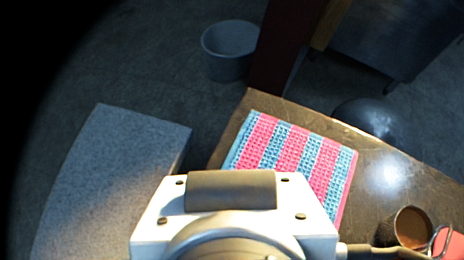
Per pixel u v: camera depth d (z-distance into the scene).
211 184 0.143
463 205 0.563
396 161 0.520
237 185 0.147
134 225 0.596
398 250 0.174
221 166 0.410
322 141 0.472
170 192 0.158
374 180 0.496
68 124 0.875
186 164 1.088
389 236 0.440
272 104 0.455
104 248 0.557
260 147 0.433
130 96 1.019
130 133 0.615
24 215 0.742
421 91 1.628
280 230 0.123
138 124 0.626
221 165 0.410
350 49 1.242
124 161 0.602
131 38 1.034
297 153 0.453
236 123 0.428
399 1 0.905
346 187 0.472
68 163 0.532
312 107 1.335
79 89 0.903
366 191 0.487
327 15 0.713
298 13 0.694
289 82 1.227
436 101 1.658
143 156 0.624
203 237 0.104
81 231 0.536
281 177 0.192
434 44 1.079
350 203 0.473
